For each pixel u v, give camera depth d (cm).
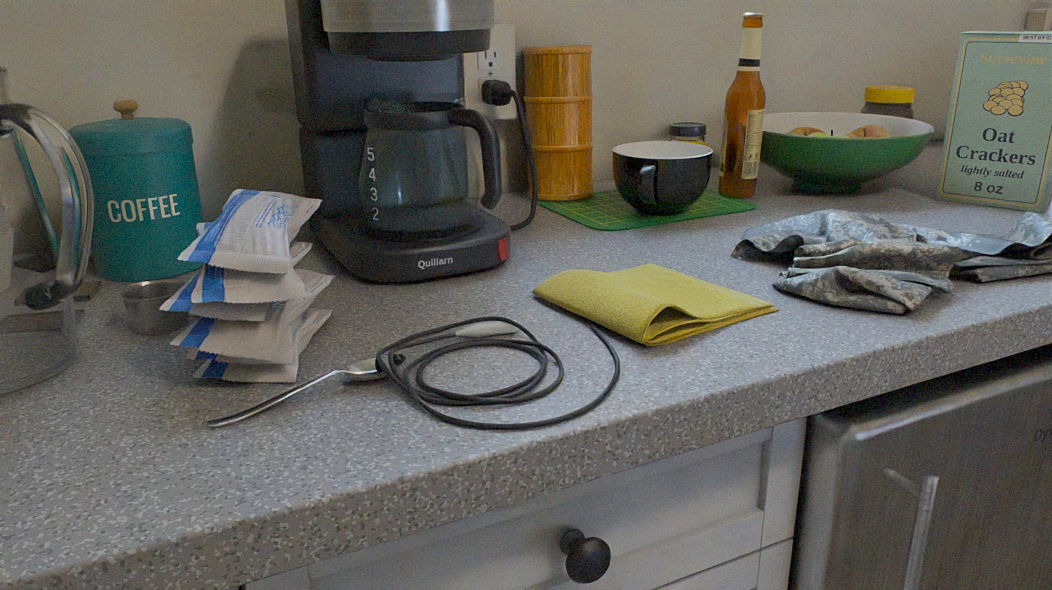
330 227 82.0
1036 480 76.3
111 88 86.8
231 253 54.2
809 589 68.9
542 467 48.9
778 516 67.0
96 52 85.2
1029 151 95.7
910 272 74.1
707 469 62.6
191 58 89.3
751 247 81.7
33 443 48.8
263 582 47.4
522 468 48.3
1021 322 67.1
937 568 73.1
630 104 116.2
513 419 50.8
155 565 39.8
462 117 73.6
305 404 53.1
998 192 98.9
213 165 93.7
